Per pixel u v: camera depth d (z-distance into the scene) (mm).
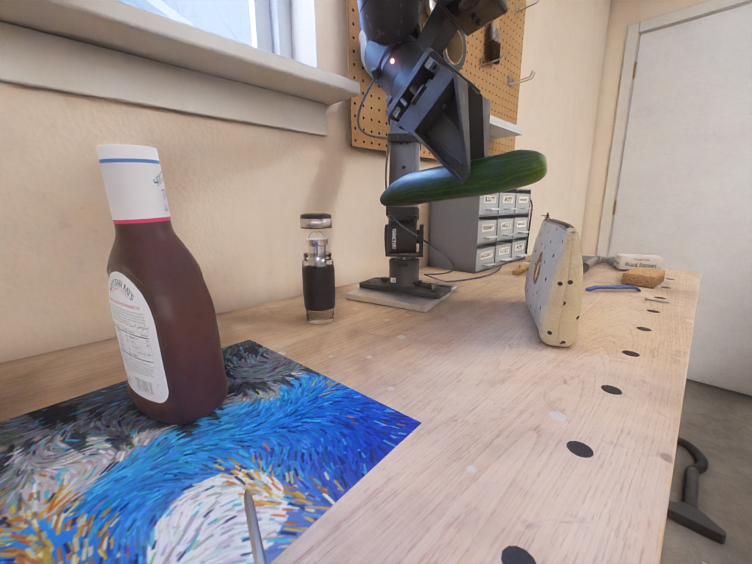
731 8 1679
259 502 218
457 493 224
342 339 480
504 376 375
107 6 368
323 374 382
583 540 192
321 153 708
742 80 1688
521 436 278
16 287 418
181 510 212
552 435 279
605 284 795
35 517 208
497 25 1038
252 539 180
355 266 827
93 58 429
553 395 337
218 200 575
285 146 648
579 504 215
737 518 1142
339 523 203
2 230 403
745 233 1763
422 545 190
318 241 518
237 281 620
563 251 406
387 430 286
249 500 204
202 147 545
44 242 430
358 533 197
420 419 301
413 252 668
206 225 567
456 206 932
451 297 692
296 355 430
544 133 1565
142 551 187
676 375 375
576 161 1978
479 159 332
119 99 454
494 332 503
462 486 229
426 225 1012
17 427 293
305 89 601
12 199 405
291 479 236
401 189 393
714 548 1044
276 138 632
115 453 261
